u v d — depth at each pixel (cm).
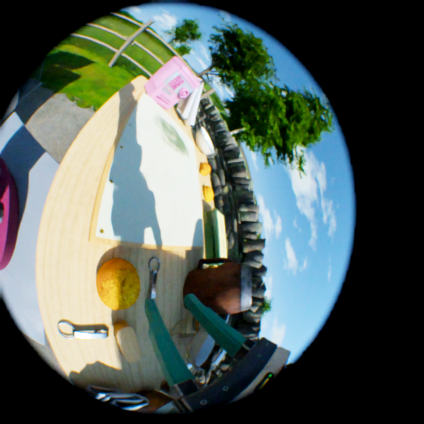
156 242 20.0
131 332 10.6
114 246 15.7
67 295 7.9
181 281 25.9
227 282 19.0
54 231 9.0
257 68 319.1
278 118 248.1
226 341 5.0
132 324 13.4
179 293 24.3
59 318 5.3
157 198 22.6
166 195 25.0
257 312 53.2
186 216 29.8
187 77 23.9
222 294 18.1
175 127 37.7
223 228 43.9
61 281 8.0
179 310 22.8
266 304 2093.7
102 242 12.9
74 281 9.5
